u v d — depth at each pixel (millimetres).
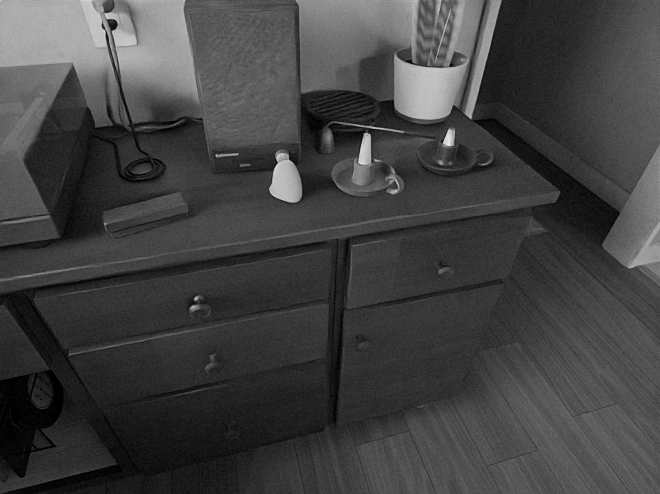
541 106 2400
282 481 1093
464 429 1205
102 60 776
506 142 2543
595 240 1856
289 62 608
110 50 697
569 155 2248
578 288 1633
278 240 594
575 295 1605
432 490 1083
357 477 1103
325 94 895
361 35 872
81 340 627
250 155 689
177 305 634
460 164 735
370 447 1162
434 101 824
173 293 617
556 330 1478
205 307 613
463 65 794
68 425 1006
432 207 647
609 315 1533
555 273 1694
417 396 1037
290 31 582
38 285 536
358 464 1128
